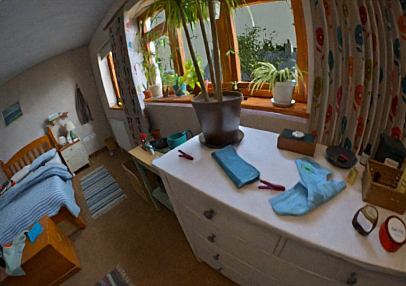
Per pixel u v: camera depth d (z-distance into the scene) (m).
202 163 0.583
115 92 2.539
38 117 1.915
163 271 1.055
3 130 1.289
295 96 0.813
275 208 0.359
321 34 0.400
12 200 1.030
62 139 2.360
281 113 0.741
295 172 0.463
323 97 0.507
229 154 0.571
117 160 2.765
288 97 0.725
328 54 0.391
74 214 1.273
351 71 0.365
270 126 0.832
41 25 0.678
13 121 1.454
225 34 0.875
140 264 1.109
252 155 0.581
